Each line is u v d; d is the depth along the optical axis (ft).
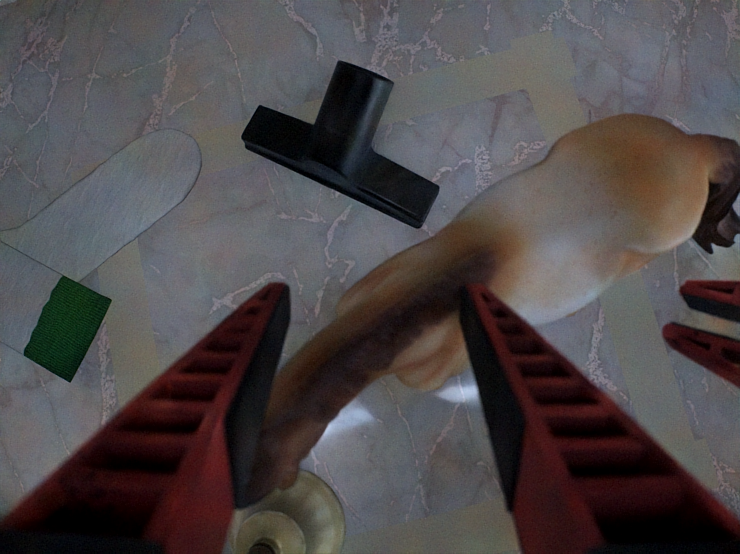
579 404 0.299
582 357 1.313
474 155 1.414
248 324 0.414
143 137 1.473
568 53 1.446
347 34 1.494
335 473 1.303
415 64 1.467
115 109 1.500
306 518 1.181
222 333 0.390
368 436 1.313
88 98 1.512
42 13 1.574
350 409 1.327
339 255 1.391
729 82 1.407
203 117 1.478
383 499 1.287
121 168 1.459
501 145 1.414
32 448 1.356
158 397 0.313
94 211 1.443
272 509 1.144
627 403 1.288
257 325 0.403
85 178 1.463
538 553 0.257
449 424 1.307
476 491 1.277
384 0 1.506
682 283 1.327
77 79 1.525
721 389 1.279
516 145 1.412
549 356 0.356
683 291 0.550
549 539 0.242
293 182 1.431
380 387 1.331
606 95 1.421
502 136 1.418
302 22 1.509
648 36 1.443
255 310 0.444
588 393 0.313
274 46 1.502
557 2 1.475
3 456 1.357
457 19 1.483
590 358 1.312
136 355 1.379
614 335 1.316
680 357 1.298
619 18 1.456
